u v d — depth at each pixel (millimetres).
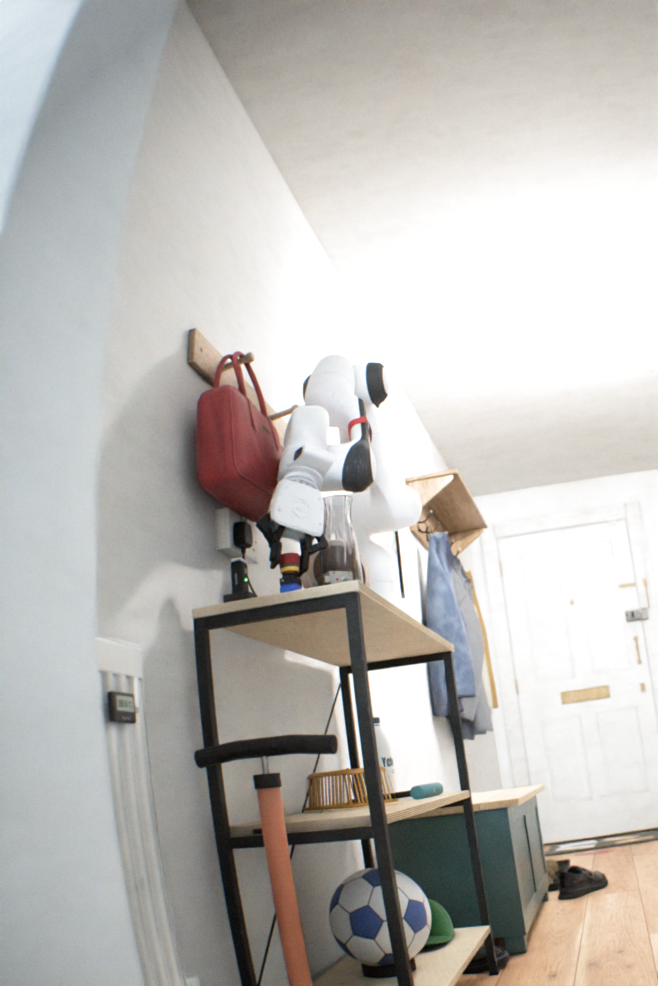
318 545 1462
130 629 1169
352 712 2173
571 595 5383
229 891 1278
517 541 5460
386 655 2093
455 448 4616
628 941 2224
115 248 500
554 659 5329
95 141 454
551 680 5313
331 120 1935
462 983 1974
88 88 431
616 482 5484
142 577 1228
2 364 368
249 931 1382
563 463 5127
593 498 5475
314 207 2319
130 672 983
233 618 1353
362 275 2771
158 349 1339
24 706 370
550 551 5448
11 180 358
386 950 1548
